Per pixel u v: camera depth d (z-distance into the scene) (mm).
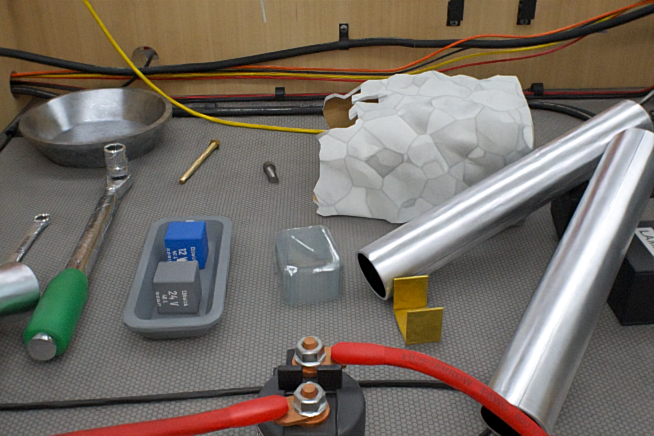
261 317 511
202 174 699
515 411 362
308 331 497
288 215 630
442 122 578
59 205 651
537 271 554
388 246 508
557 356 404
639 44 850
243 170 705
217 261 547
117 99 804
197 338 492
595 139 551
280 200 653
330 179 608
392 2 822
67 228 617
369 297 529
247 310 518
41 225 613
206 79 865
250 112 814
